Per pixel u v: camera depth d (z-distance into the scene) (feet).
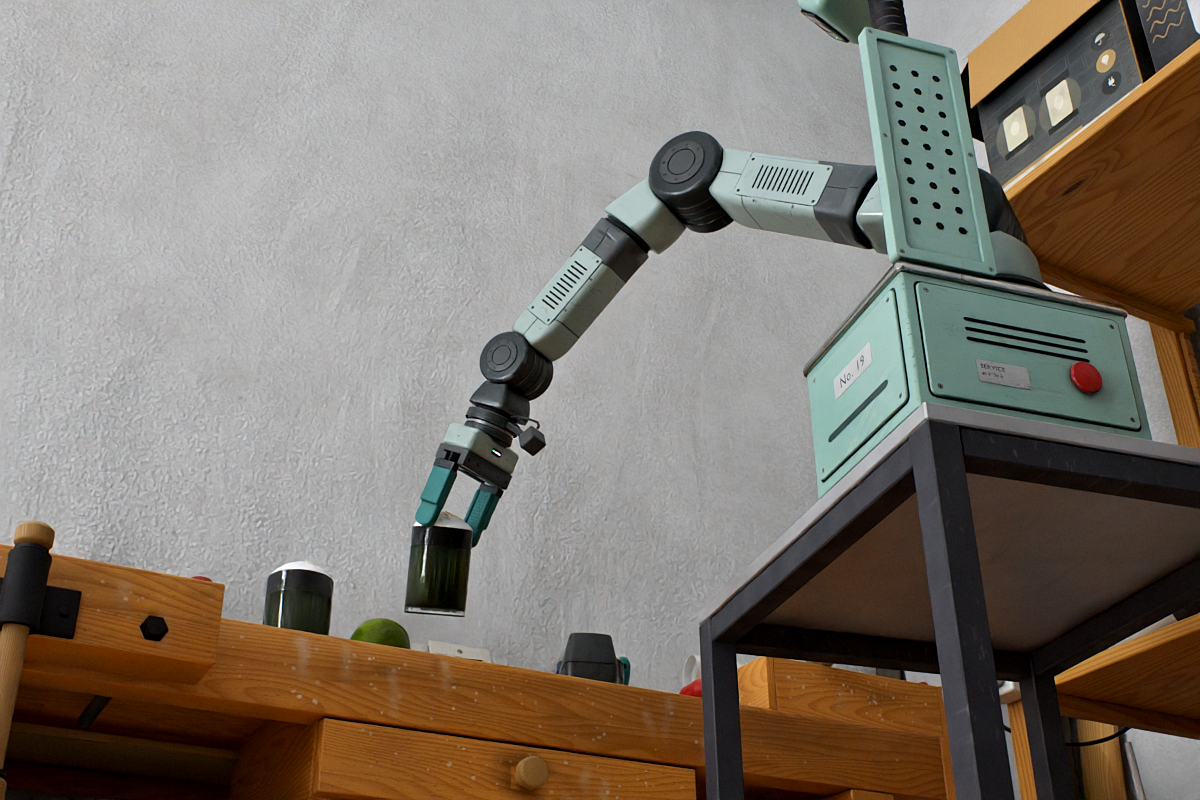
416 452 7.169
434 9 8.528
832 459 4.450
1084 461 3.534
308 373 7.042
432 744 4.729
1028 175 6.364
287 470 6.754
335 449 6.938
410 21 8.403
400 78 8.186
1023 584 4.393
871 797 5.566
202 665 4.168
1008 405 4.086
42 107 6.944
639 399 8.087
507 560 7.154
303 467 6.806
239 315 6.989
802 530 4.013
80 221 6.773
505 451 5.664
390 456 7.082
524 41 8.821
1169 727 5.853
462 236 7.949
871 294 4.346
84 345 6.499
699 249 8.883
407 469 7.099
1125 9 6.413
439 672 4.853
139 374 6.582
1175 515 3.946
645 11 9.463
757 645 4.620
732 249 9.043
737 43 9.805
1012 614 4.627
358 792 4.526
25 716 5.120
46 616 3.957
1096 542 4.108
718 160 5.439
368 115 7.971
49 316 6.472
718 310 8.740
